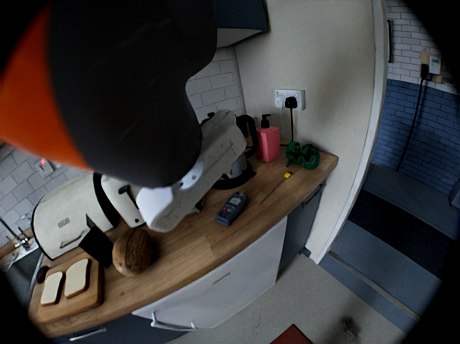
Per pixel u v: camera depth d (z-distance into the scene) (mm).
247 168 542
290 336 570
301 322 627
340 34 302
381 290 557
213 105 824
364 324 448
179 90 89
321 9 293
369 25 213
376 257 761
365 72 306
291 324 636
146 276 292
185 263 315
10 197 324
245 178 517
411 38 564
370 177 1454
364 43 258
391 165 1429
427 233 626
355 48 291
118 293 251
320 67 430
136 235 302
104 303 224
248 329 672
